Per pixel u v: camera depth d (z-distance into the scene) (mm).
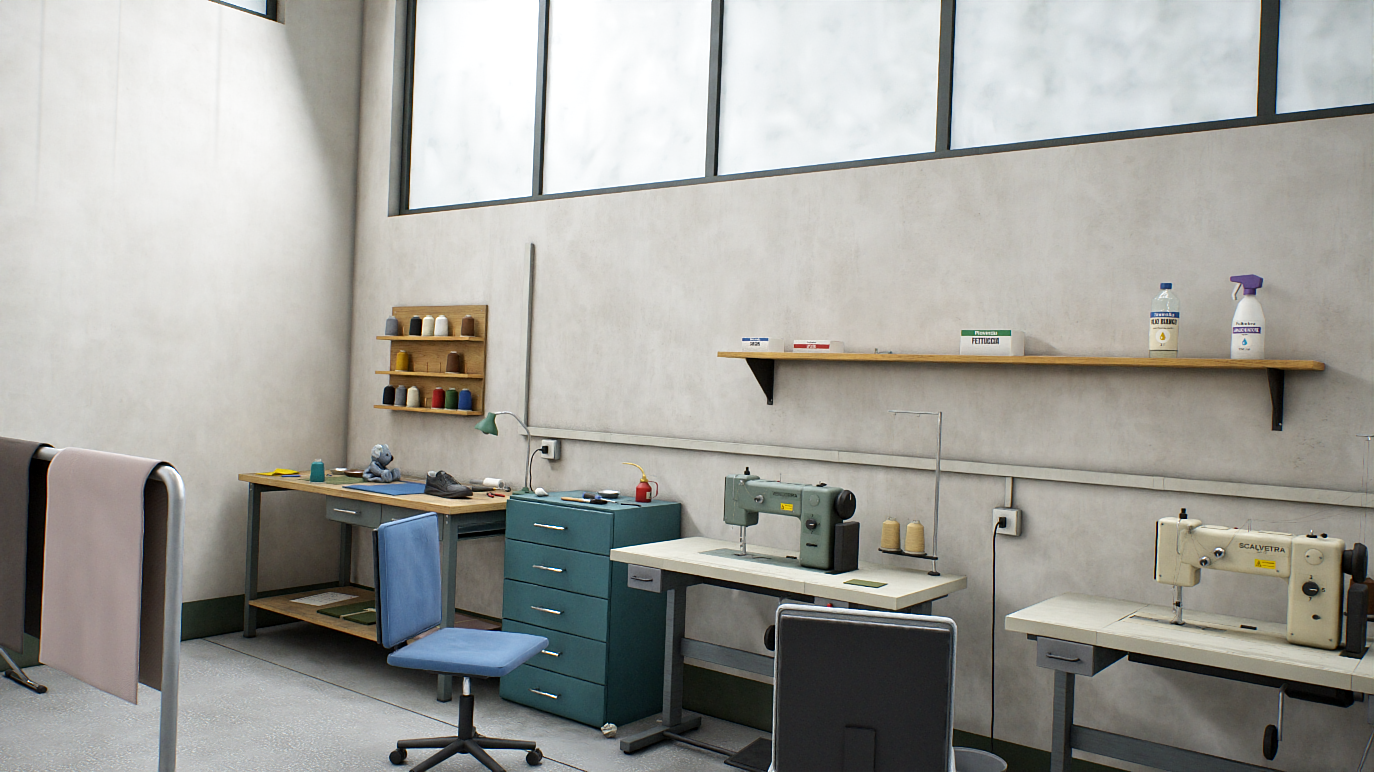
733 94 4751
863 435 4197
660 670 4642
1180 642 2897
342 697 4691
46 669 4944
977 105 4051
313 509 6116
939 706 2522
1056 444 3733
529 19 5564
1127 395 3591
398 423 5987
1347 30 3317
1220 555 3011
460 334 5657
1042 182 3783
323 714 4451
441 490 4947
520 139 5586
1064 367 3722
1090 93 3794
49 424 5005
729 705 4561
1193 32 3589
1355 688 2617
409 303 5950
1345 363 3208
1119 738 3282
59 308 5024
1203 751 3424
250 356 5784
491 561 5494
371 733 4240
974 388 3921
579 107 5330
